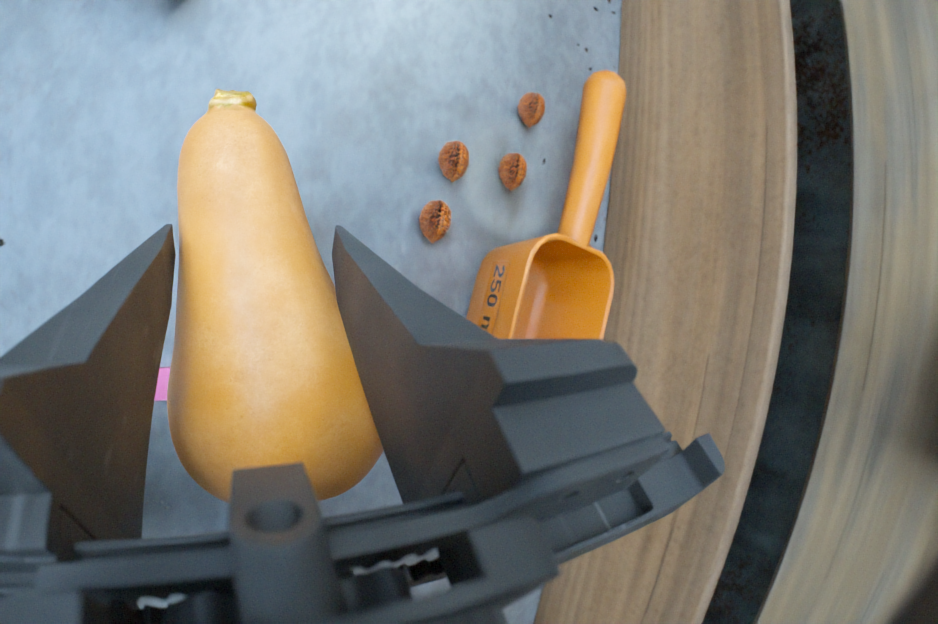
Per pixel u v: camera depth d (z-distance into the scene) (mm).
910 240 174
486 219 272
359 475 115
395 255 243
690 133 269
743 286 235
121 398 68
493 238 277
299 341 102
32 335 54
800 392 306
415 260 250
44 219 145
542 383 62
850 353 200
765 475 322
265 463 94
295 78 200
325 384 104
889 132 181
